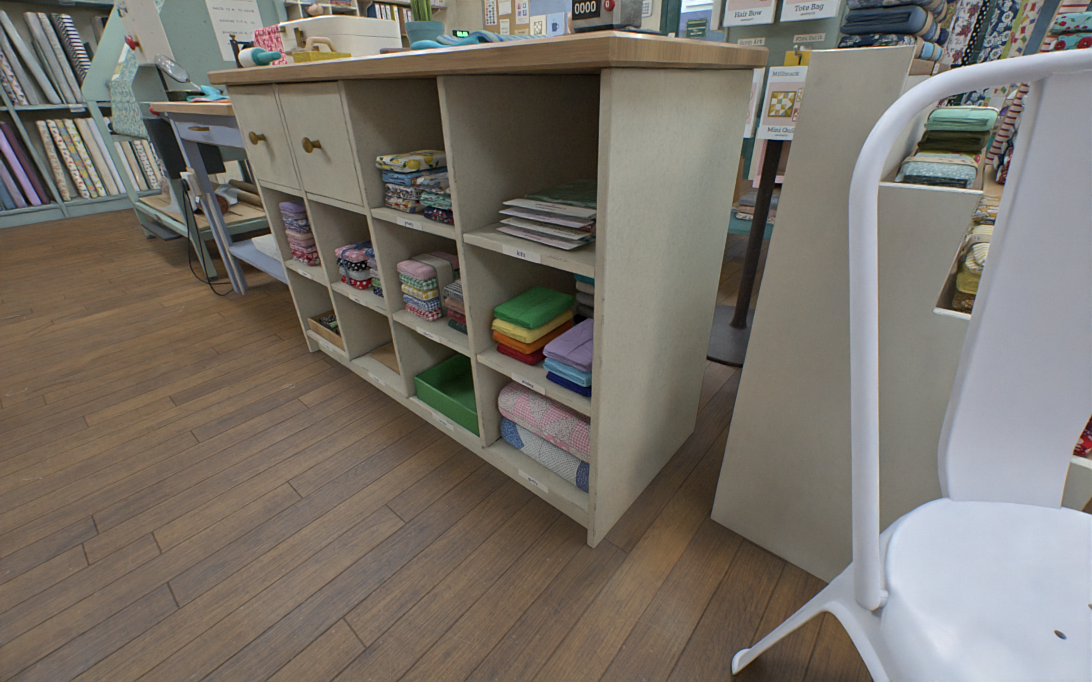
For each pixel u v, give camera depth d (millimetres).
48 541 973
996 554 428
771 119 1181
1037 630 370
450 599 844
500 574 885
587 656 756
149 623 818
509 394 989
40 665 761
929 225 564
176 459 1182
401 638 786
